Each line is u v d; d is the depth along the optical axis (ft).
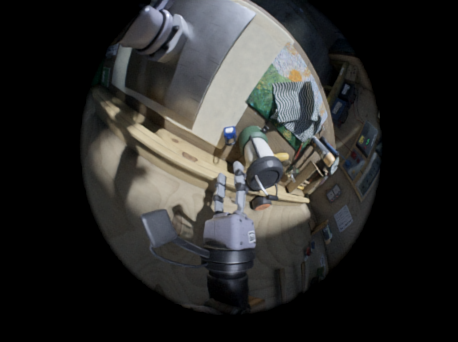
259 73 0.763
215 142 1.193
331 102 2.100
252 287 0.247
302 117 0.968
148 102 0.797
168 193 0.624
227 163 1.383
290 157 1.444
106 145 0.312
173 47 0.416
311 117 0.875
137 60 0.416
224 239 0.227
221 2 0.242
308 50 1.977
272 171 0.647
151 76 0.600
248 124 1.083
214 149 1.257
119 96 0.585
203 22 0.389
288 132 1.147
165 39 0.298
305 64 0.622
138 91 0.640
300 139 1.170
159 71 0.598
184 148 1.058
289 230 1.047
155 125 0.949
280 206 1.416
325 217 1.729
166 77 0.655
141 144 0.547
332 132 1.180
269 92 0.864
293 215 1.424
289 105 0.884
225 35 0.502
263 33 0.503
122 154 0.456
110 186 0.232
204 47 0.556
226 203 0.921
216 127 1.082
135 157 0.565
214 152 1.285
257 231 0.826
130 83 0.538
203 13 0.317
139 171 0.534
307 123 1.062
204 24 0.406
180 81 0.710
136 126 0.470
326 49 1.467
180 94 0.783
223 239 0.229
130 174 0.448
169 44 0.383
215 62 0.653
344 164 1.685
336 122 2.036
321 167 1.837
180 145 1.046
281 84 0.798
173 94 0.770
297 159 1.495
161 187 0.612
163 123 0.988
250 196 1.021
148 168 0.620
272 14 1.265
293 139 1.217
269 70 0.731
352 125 1.534
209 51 0.586
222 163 1.314
